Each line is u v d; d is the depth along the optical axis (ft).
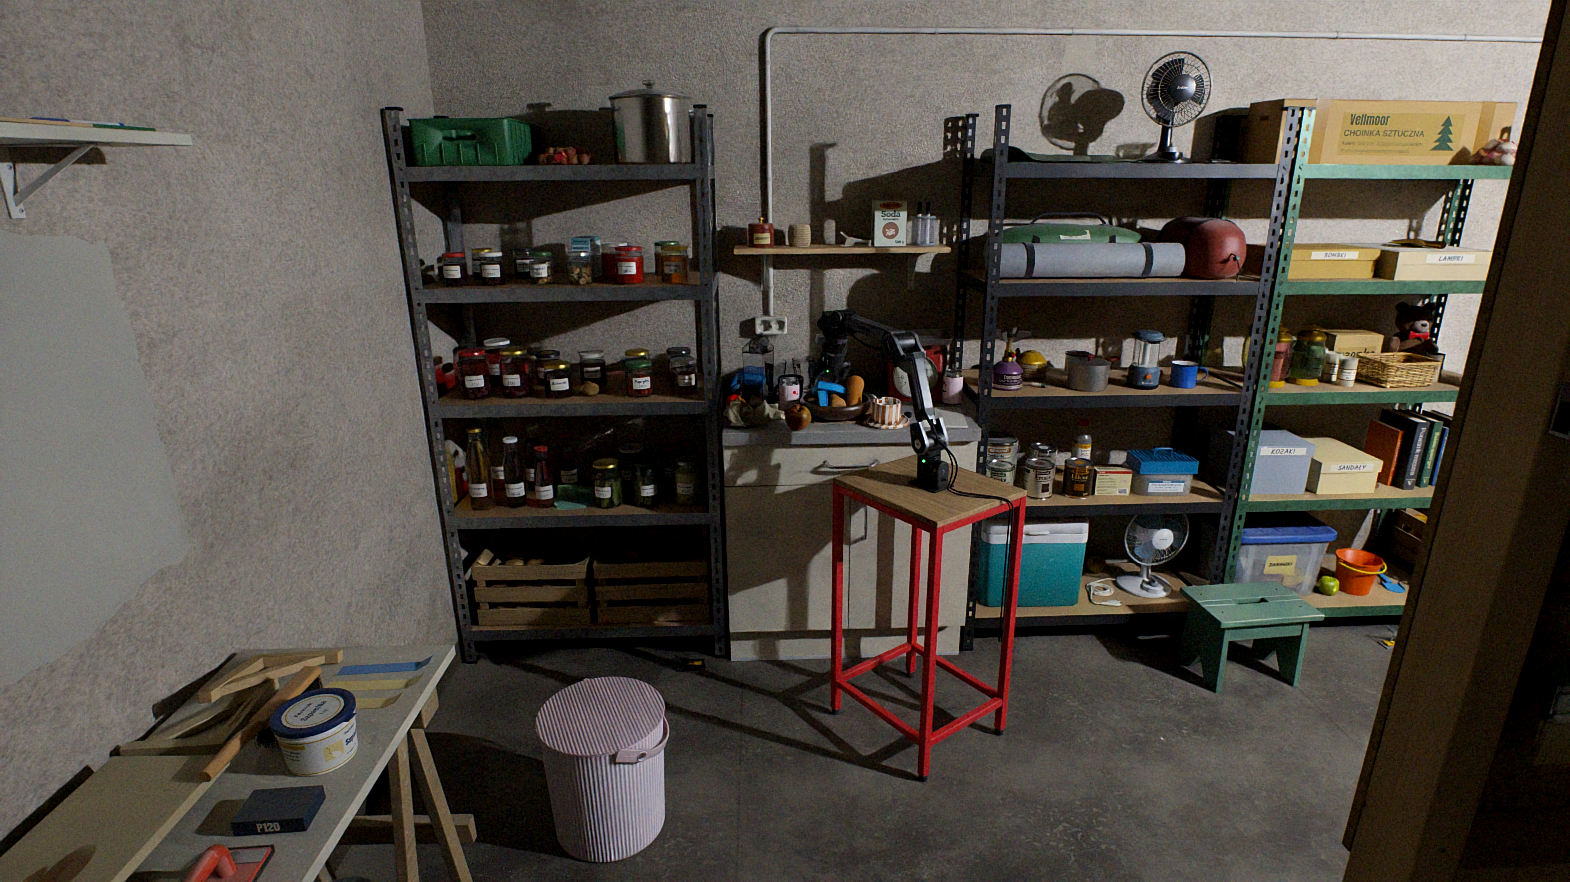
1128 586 9.997
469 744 7.998
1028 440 10.271
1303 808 7.111
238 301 5.437
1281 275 8.334
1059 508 9.044
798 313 9.656
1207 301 9.717
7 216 3.729
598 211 9.204
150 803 3.782
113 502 4.318
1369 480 9.282
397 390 7.832
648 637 9.863
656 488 9.003
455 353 9.346
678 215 9.254
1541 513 2.024
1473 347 2.147
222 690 4.611
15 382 3.743
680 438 10.071
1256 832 6.857
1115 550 10.803
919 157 9.169
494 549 9.747
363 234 7.195
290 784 4.106
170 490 4.762
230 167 5.365
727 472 8.444
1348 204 9.525
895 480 7.563
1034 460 9.309
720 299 9.567
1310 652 9.451
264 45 5.749
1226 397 8.724
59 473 3.979
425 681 4.959
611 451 10.085
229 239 5.349
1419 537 10.431
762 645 9.337
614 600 9.353
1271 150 8.612
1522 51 9.070
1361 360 9.133
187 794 3.841
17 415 3.751
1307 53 8.991
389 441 7.645
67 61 4.067
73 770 4.037
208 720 4.522
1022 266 8.402
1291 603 8.770
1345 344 9.458
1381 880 2.497
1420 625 2.340
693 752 7.885
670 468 9.470
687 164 7.770
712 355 8.346
